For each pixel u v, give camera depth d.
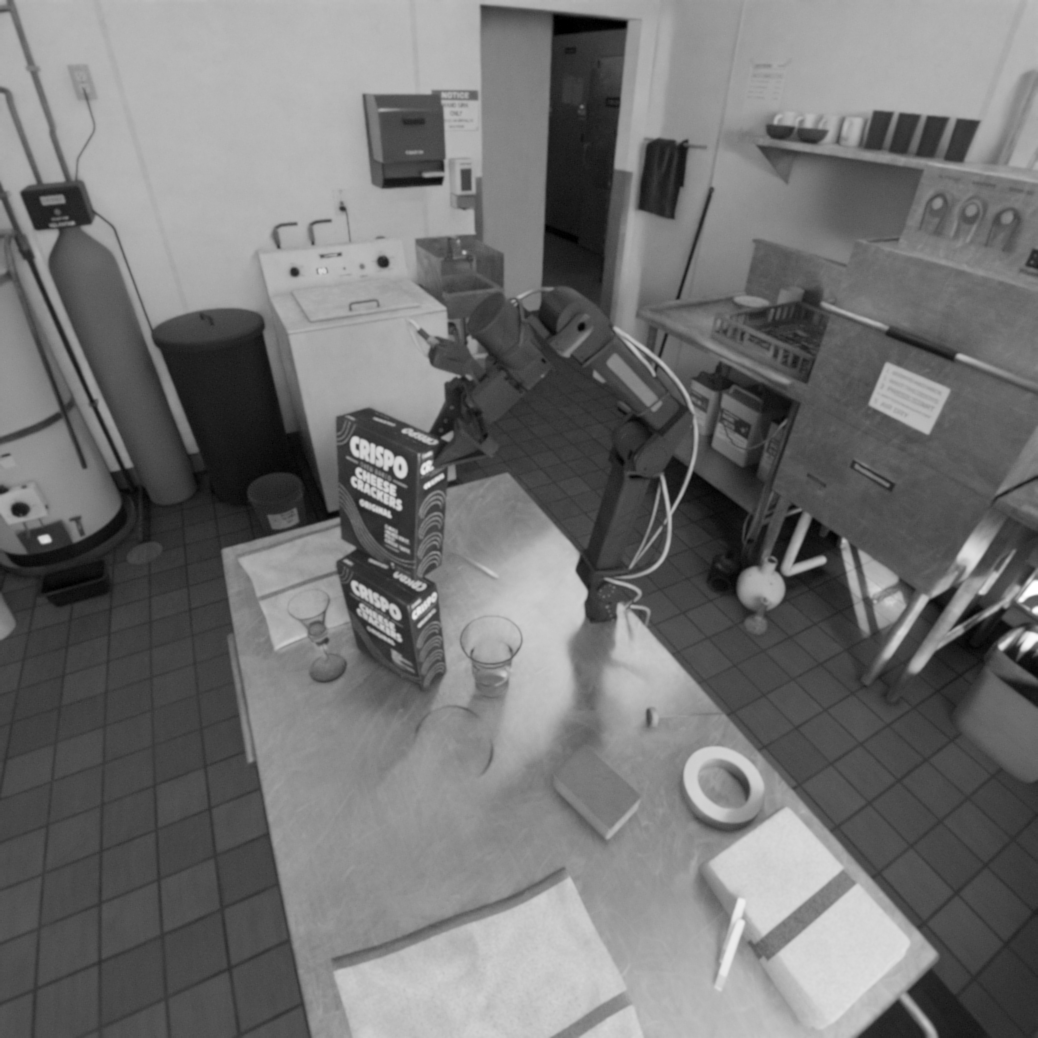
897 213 2.114
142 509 2.787
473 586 1.149
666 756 0.867
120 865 1.513
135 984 1.300
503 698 0.944
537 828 0.778
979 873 1.536
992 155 1.789
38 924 1.385
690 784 0.807
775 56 2.350
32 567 2.367
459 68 2.570
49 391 2.175
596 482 3.059
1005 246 1.372
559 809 0.800
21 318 2.026
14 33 1.848
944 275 1.429
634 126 3.110
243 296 2.698
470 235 3.019
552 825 0.782
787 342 2.319
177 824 1.610
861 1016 0.610
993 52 1.695
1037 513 1.384
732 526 2.784
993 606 2.005
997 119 1.745
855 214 2.259
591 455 3.275
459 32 2.487
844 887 0.678
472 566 1.196
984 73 1.735
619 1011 0.613
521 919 0.685
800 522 2.206
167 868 1.514
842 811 1.684
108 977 1.307
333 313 2.331
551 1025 0.603
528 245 4.604
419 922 0.684
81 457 2.283
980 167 1.486
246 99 2.278
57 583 2.305
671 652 2.162
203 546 2.579
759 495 2.492
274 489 2.681
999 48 1.678
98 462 2.482
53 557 2.413
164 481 2.734
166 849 1.553
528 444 3.357
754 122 2.534
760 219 2.664
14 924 1.380
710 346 2.232
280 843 0.752
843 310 1.650
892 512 1.747
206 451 2.661
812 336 2.370
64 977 1.300
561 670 0.991
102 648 2.103
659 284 3.408
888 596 2.420
